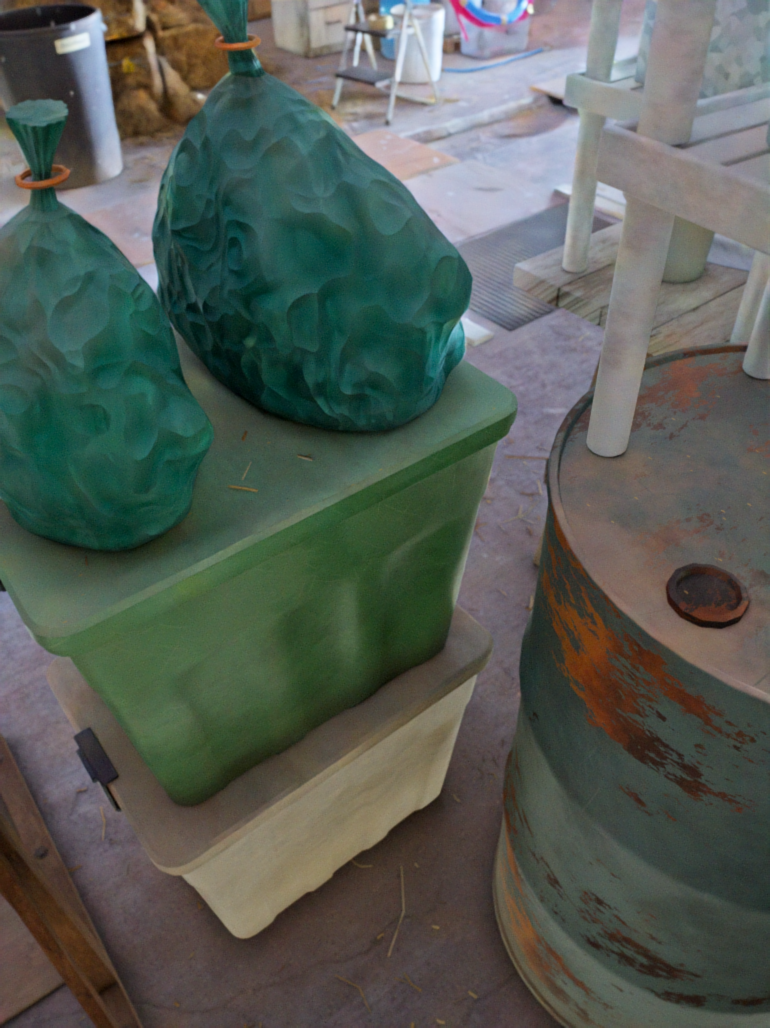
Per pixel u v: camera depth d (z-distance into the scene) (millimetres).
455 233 3391
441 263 799
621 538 761
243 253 789
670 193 620
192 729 958
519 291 3009
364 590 1002
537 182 3780
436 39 4859
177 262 909
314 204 769
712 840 769
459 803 1566
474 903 1427
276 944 1387
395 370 843
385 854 1497
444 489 965
